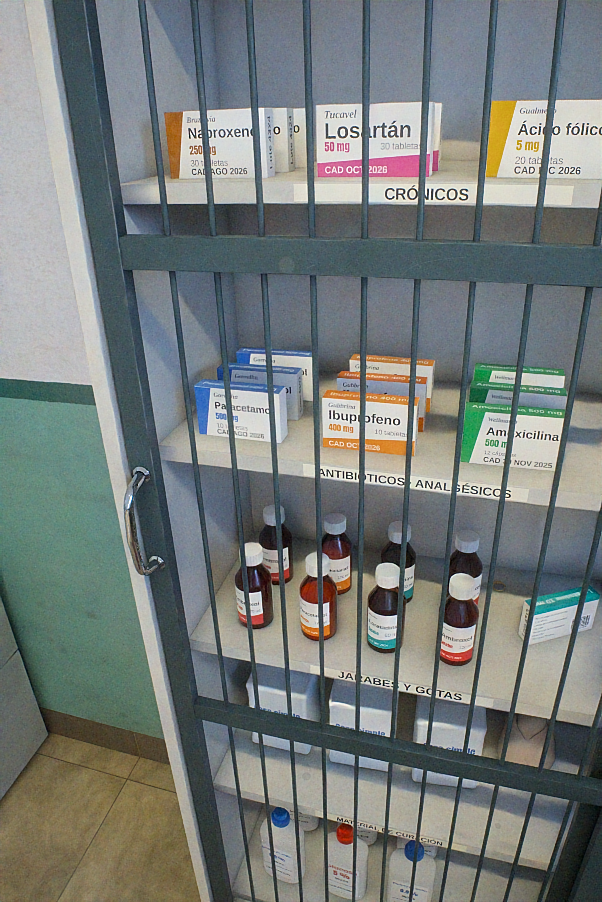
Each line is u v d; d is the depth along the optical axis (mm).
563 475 664
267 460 721
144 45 498
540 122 529
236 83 799
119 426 671
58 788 1552
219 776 1066
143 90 641
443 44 717
